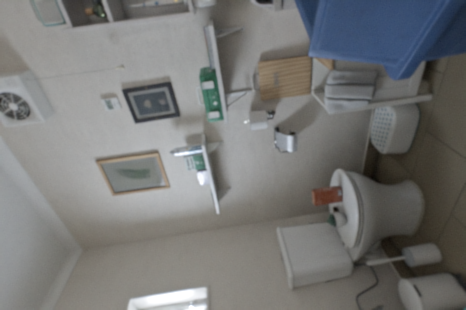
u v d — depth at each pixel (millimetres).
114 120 1520
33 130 1502
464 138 1138
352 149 1816
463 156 1158
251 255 1880
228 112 1567
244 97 1526
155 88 1425
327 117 1656
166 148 1658
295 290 1640
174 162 1722
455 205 1240
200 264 1864
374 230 1422
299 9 499
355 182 1399
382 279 1639
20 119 1363
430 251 1388
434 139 1310
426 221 1457
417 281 1295
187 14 1087
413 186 1500
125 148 1628
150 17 1085
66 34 1257
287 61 1406
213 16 1280
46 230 1810
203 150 1517
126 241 2084
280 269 1767
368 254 1755
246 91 1496
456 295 1231
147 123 1552
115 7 1120
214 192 1700
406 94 1265
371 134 1655
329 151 1805
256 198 1976
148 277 1823
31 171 1647
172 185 1825
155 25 1276
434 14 354
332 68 1140
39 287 1683
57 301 1744
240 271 1786
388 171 1760
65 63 1327
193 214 1999
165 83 1416
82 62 1332
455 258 1287
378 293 1572
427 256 1379
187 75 1423
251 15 1295
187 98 1493
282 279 1708
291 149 1625
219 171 1801
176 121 1564
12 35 1236
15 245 1555
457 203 1226
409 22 368
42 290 1703
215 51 1142
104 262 1965
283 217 2122
